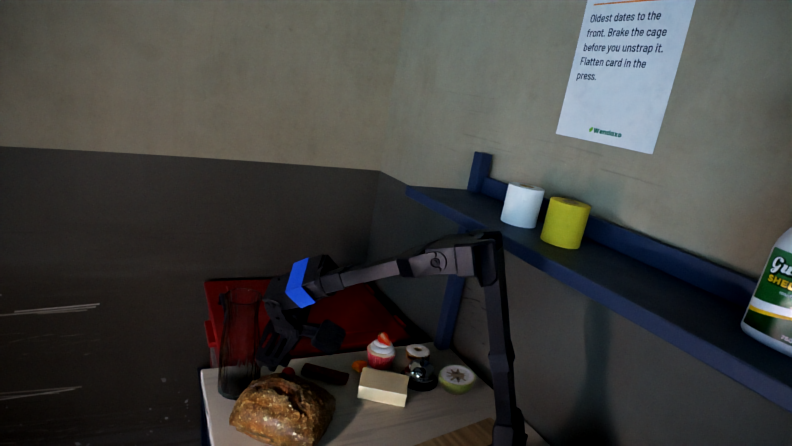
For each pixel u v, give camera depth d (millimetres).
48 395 1292
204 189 1303
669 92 658
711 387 606
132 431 1457
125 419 1432
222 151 1289
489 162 1000
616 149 743
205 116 1235
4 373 1213
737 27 567
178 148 1232
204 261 1376
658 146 677
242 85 1250
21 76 1009
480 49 1058
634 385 714
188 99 1200
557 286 860
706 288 588
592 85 782
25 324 1199
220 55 1198
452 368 991
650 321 480
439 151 1217
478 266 546
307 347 1096
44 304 1206
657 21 669
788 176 522
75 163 1128
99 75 1085
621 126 733
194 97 1205
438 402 936
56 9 995
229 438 746
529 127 922
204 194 1308
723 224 594
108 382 1365
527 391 929
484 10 1042
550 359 874
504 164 990
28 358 1231
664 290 561
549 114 873
